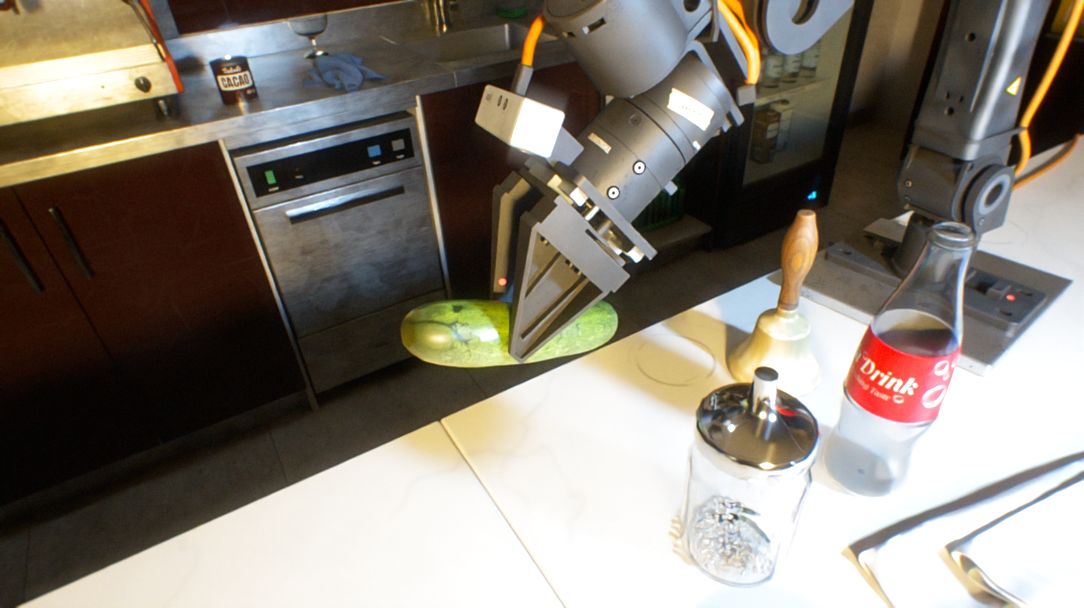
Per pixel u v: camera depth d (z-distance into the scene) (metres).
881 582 0.401
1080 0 0.471
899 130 3.452
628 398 0.559
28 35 1.332
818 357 0.588
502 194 0.415
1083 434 0.496
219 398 1.698
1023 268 0.662
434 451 0.521
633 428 0.529
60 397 1.486
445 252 1.855
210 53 1.777
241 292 1.590
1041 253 0.709
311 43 1.897
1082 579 0.385
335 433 1.827
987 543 0.409
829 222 2.665
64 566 1.519
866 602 0.397
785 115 2.606
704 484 0.478
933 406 0.398
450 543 0.449
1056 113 2.501
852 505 0.455
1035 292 0.610
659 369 0.588
